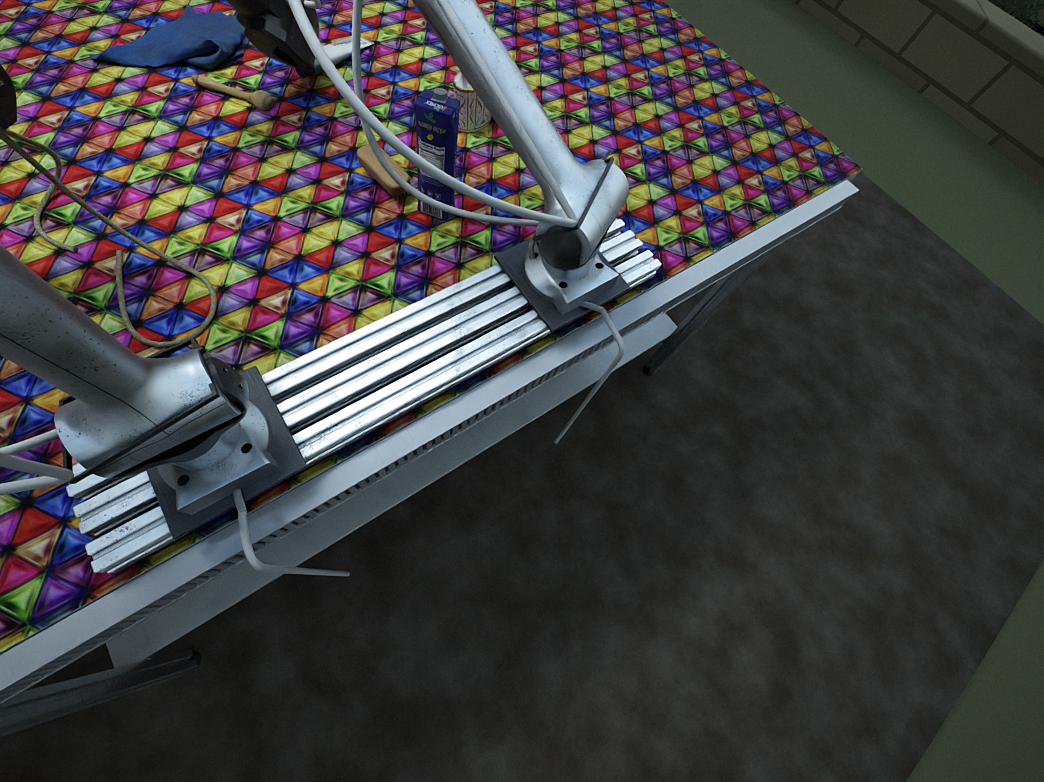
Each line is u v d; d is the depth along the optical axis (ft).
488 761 3.699
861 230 6.849
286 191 2.110
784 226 2.420
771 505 4.889
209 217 2.001
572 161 1.509
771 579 4.568
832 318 6.063
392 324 1.797
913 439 5.442
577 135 2.504
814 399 5.505
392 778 3.580
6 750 3.349
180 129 2.192
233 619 3.892
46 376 0.871
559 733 3.835
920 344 6.068
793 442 5.231
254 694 3.695
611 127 2.566
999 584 4.821
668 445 5.033
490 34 1.300
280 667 3.793
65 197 1.958
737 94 2.848
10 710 2.114
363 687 3.807
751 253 2.317
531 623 4.157
